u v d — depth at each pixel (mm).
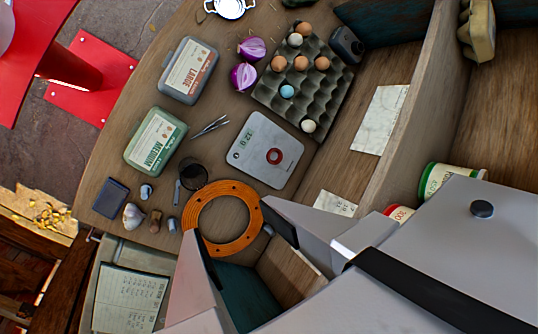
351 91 754
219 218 626
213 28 507
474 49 324
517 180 271
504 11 319
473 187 51
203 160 570
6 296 431
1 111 261
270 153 635
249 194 639
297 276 571
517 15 302
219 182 585
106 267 461
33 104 784
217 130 573
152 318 549
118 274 481
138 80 447
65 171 950
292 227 82
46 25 280
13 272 532
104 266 459
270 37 590
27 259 665
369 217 65
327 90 712
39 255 737
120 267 491
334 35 670
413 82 296
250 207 649
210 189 574
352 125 677
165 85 425
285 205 95
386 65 666
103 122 1018
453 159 389
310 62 631
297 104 679
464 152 374
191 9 466
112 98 1018
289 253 637
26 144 794
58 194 940
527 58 300
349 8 625
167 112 461
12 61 254
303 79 635
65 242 987
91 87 865
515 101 310
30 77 288
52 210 927
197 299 51
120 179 468
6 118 271
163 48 459
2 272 482
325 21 670
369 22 640
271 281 635
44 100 817
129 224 453
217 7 489
